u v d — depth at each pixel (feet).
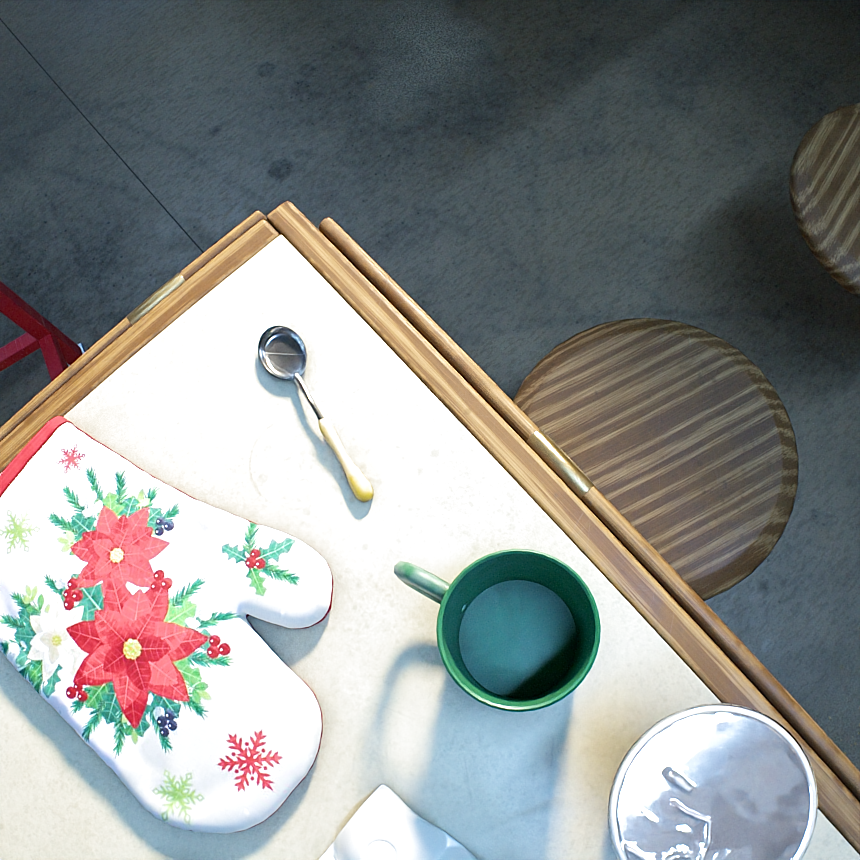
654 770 1.126
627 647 1.571
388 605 1.645
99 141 5.136
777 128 4.619
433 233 4.648
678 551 2.574
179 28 5.352
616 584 1.610
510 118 4.817
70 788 1.604
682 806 1.106
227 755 1.524
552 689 1.495
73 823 1.582
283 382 1.804
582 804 1.498
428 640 1.618
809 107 4.642
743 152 4.594
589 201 4.602
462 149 4.788
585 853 1.471
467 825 1.510
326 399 1.781
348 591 1.662
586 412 2.735
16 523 1.691
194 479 1.764
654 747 1.136
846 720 3.683
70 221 4.975
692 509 2.608
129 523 1.677
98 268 4.845
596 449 2.698
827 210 2.843
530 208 4.628
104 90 5.267
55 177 5.097
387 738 1.573
